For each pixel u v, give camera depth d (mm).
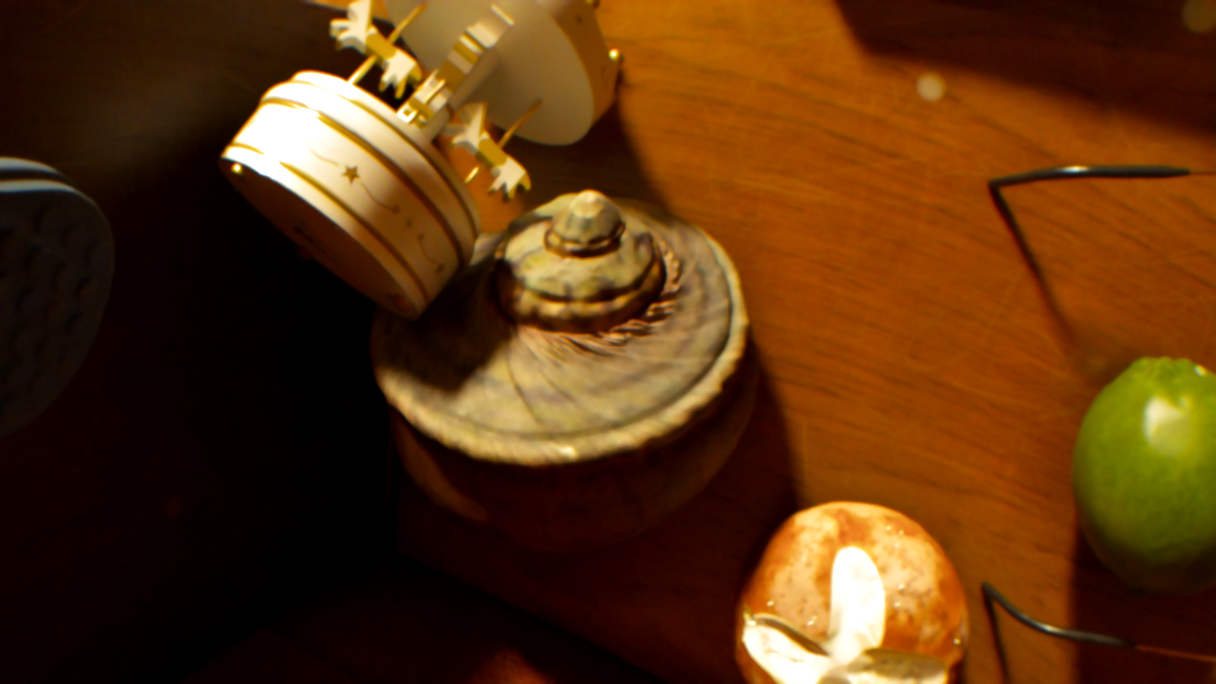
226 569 302
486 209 246
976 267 134
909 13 103
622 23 165
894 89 121
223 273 223
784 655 208
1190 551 90
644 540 280
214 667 320
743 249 188
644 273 165
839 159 147
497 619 351
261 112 162
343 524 356
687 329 170
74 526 229
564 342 181
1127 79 68
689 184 187
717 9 142
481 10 148
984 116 106
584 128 175
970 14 90
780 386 205
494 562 348
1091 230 100
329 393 299
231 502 285
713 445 181
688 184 188
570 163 211
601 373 179
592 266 166
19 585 221
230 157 165
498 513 218
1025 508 157
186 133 181
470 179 190
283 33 181
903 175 136
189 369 234
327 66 202
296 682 312
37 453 203
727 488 241
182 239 203
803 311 185
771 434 217
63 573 234
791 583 197
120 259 190
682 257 173
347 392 308
